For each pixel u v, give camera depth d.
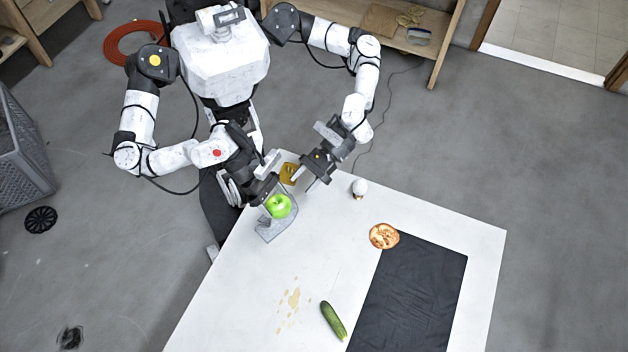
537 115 2.898
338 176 1.630
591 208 2.521
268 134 2.730
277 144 2.690
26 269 2.205
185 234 2.341
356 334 1.321
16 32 2.821
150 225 2.362
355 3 3.083
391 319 1.349
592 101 2.987
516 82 3.060
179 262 2.254
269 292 1.382
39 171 2.337
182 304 2.138
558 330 2.136
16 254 2.246
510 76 3.091
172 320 2.095
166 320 2.094
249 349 1.287
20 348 2.003
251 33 1.284
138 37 3.171
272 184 1.229
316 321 1.338
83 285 2.171
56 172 2.522
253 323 1.328
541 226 2.445
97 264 2.232
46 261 2.231
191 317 1.331
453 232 1.521
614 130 2.851
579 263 2.332
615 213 2.509
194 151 1.104
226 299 1.365
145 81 1.199
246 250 1.456
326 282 1.406
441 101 2.936
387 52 3.180
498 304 2.195
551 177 2.630
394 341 1.314
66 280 2.182
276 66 3.060
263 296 1.374
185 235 2.337
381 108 2.882
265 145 2.682
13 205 2.384
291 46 3.178
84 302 2.126
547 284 2.262
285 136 2.726
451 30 2.569
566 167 2.674
